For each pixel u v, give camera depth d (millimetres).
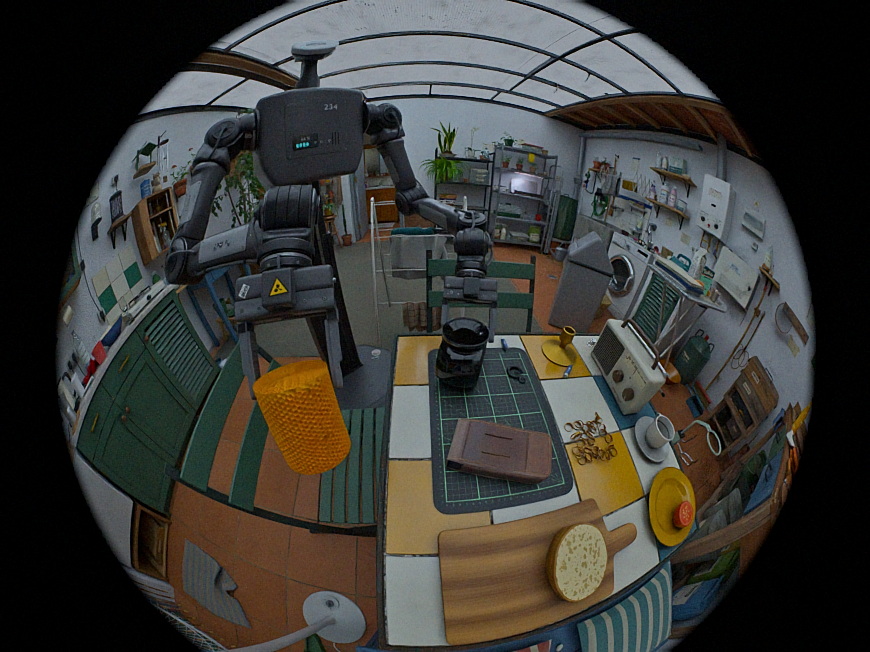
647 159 1254
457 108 2067
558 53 462
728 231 599
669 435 303
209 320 1498
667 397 1247
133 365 471
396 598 189
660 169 1057
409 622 160
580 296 1569
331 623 380
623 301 1866
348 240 3332
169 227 763
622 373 411
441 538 250
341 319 920
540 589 179
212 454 284
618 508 260
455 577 207
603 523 236
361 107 356
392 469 342
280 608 390
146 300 579
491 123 2226
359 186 3141
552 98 1394
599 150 1986
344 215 3072
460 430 352
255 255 262
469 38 531
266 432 447
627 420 393
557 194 2627
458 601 179
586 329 1696
